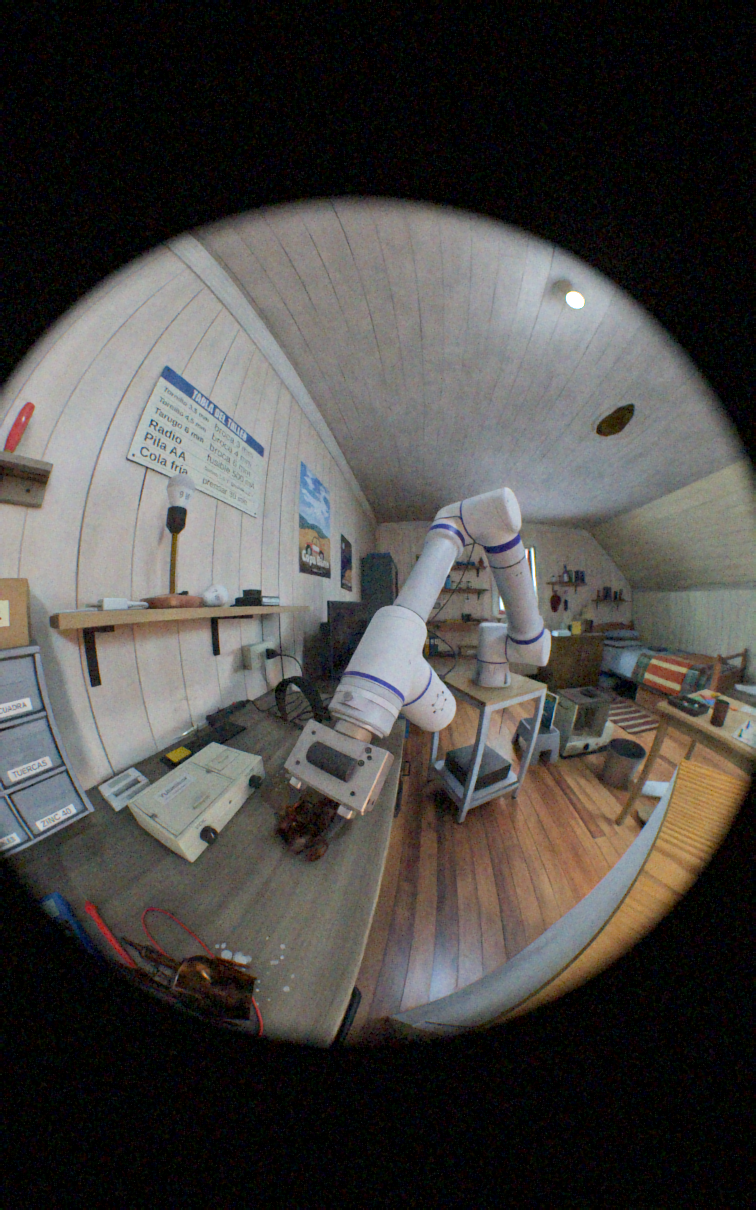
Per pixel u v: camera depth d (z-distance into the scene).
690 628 0.981
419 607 0.538
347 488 1.743
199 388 0.344
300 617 1.035
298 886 0.145
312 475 1.088
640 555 1.567
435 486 1.894
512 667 2.707
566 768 0.961
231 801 0.237
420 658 0.344
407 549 2.973
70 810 0.084
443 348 0.533
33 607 0.134
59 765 0.097
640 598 1.872
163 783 0.218
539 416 0.780
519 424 0.901
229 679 0.592
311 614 1.149
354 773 0.233
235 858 0.167
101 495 0.222
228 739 0.436
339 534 1.567
